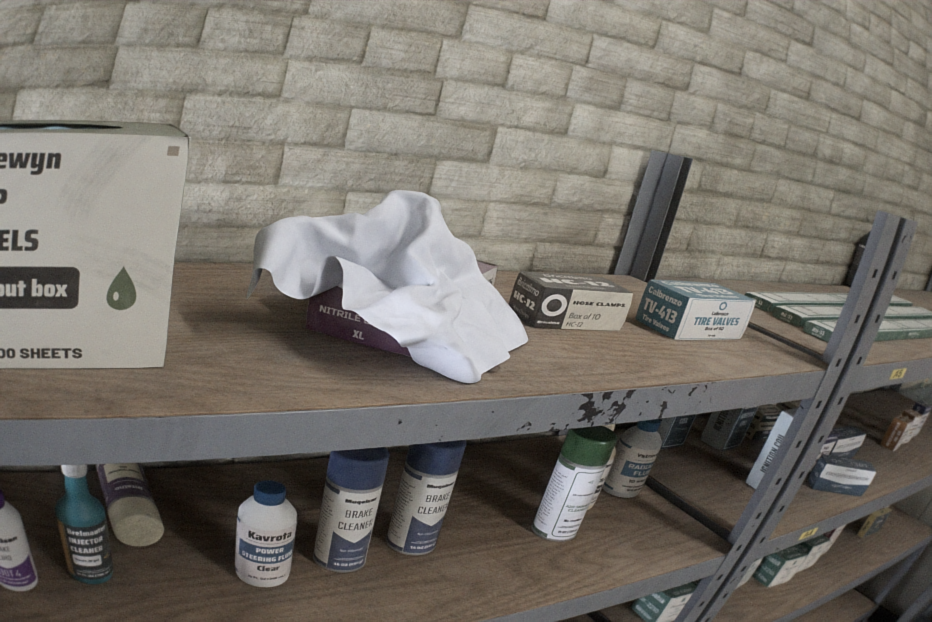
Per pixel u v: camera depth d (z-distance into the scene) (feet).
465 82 3.311
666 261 4.404
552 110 3.571
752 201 4.557
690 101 3.934
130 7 2.458
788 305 3.899
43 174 1.602
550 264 4.008
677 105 3.905
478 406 2.171
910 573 7.855
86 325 1.828
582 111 3.648
